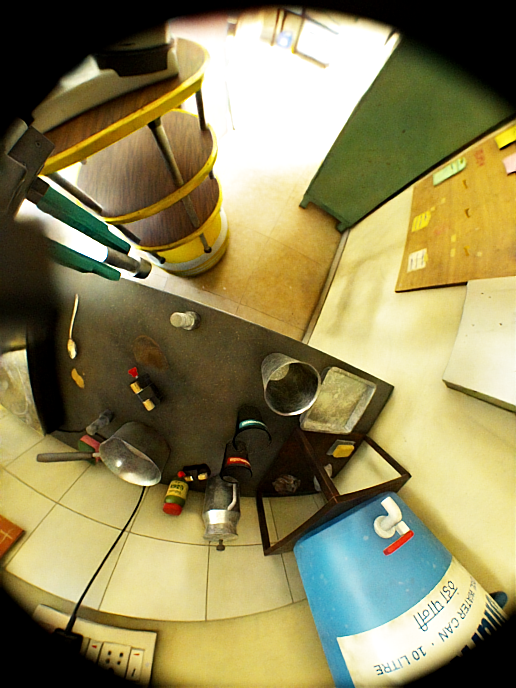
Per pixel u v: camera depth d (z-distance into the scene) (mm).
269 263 969
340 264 941
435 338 292
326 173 527
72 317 158
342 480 414
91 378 199
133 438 196
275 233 914
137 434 209
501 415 112
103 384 209
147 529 172
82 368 190
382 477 300
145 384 217
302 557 135
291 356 276
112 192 199
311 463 220
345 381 317
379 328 509
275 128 585
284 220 894
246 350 256
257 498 327
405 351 380
